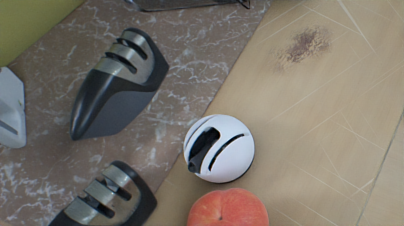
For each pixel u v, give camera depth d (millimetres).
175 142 580
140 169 566
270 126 590
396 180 834
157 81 608
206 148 530
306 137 583
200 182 561
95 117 545
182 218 542
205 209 470
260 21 659
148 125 590
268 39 646
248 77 621
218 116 537
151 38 595
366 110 598
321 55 634
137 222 529
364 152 574
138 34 583
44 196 553
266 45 642
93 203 496
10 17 598
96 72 548
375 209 812
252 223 470
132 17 662
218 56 632
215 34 648
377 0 672
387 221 803
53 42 646
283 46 641
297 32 651
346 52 636
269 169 566
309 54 634
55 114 599
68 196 553
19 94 590
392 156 853
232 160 522
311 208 545
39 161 572
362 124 590
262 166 568
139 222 531
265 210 494
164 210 547
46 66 629
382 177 837
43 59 634
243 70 626
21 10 605
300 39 646
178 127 589
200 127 523
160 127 589
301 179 560
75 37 649
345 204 547
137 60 581
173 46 640
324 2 672
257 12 663
